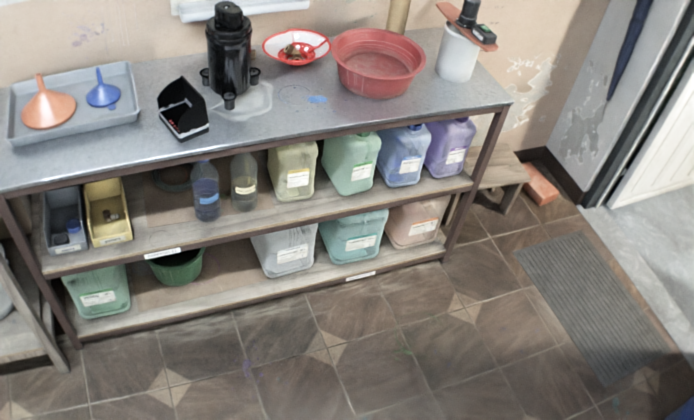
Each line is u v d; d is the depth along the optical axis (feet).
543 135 8.976
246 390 6.200
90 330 6.090
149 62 5.399
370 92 5.255
